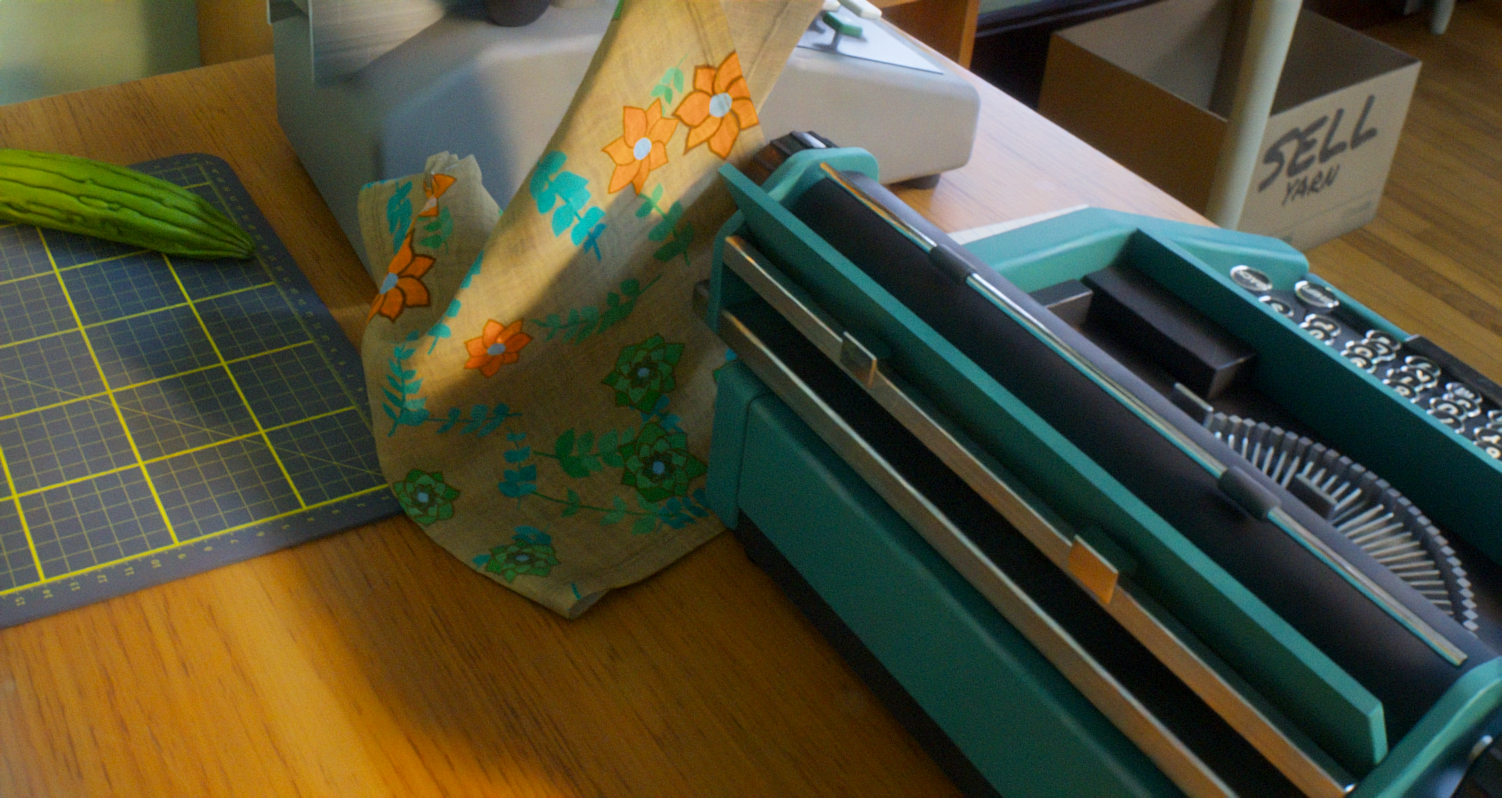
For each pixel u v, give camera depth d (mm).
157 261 750
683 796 484
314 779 491
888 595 482
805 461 513
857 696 518
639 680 527
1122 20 2233
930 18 1995
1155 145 2047
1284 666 346
